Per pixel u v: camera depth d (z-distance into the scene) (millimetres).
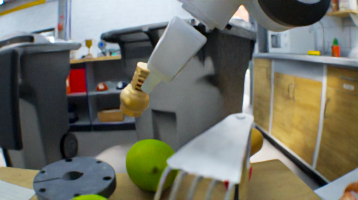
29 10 7598
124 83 2853
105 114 2780
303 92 1582
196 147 156
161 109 1394
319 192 481
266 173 306
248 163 203
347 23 1541
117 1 8072
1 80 680
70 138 1963
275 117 2080
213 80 1206
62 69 1764
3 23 7482
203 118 1269
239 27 1275
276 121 2061
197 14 320
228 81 1317
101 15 8109
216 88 1241
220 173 128
